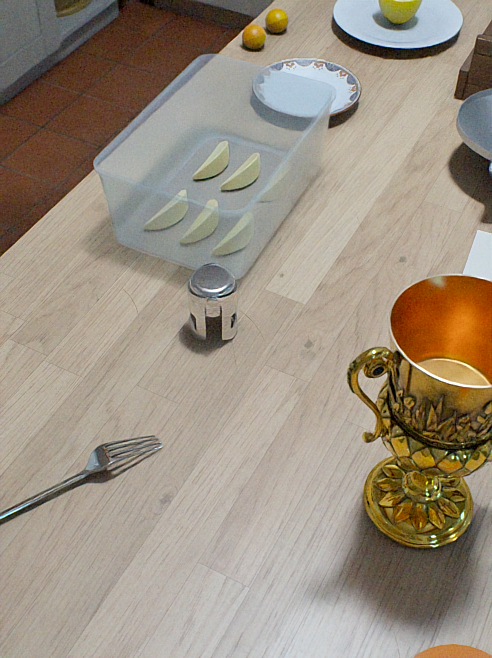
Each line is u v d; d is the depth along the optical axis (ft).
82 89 8.772
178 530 2.100
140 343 2.505
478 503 2.159
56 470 2.211
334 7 3.731
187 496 2.164
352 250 2.783
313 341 2.518
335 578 2.020
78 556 2.051
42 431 2.293
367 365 1.675
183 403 2.360
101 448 2.185
